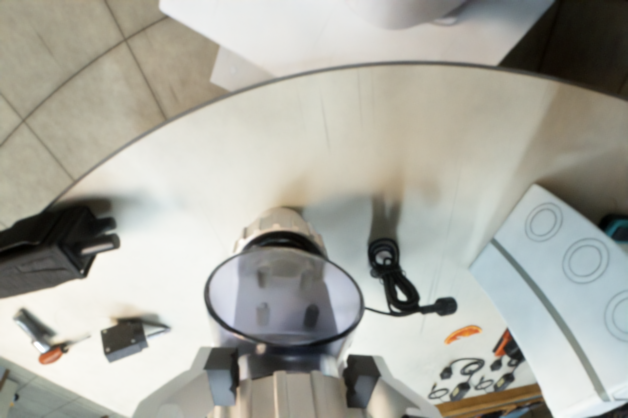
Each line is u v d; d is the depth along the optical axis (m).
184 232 0.181
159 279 0.221
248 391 0.088
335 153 0.142
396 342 0.438
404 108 0.106
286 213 0.179
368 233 0.227
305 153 0.139
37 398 1.206
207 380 0.073
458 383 0.660
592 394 0.151
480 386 0.703
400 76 0.084
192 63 0.226
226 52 0.222
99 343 0.273
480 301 0.347
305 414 0.088
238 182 0.152
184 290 0.248
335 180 0.167
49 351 0.227
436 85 0.088
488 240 0.235
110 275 0.190
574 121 0.088
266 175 0.152
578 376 0.163
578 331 0.157
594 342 0.144
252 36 0.084
